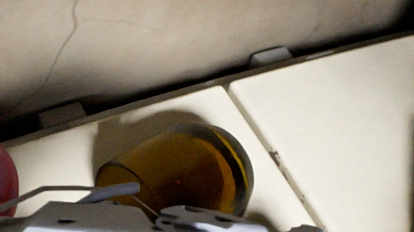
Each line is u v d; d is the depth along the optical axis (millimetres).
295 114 507
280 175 474
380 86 543
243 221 152
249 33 614
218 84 596
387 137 513
